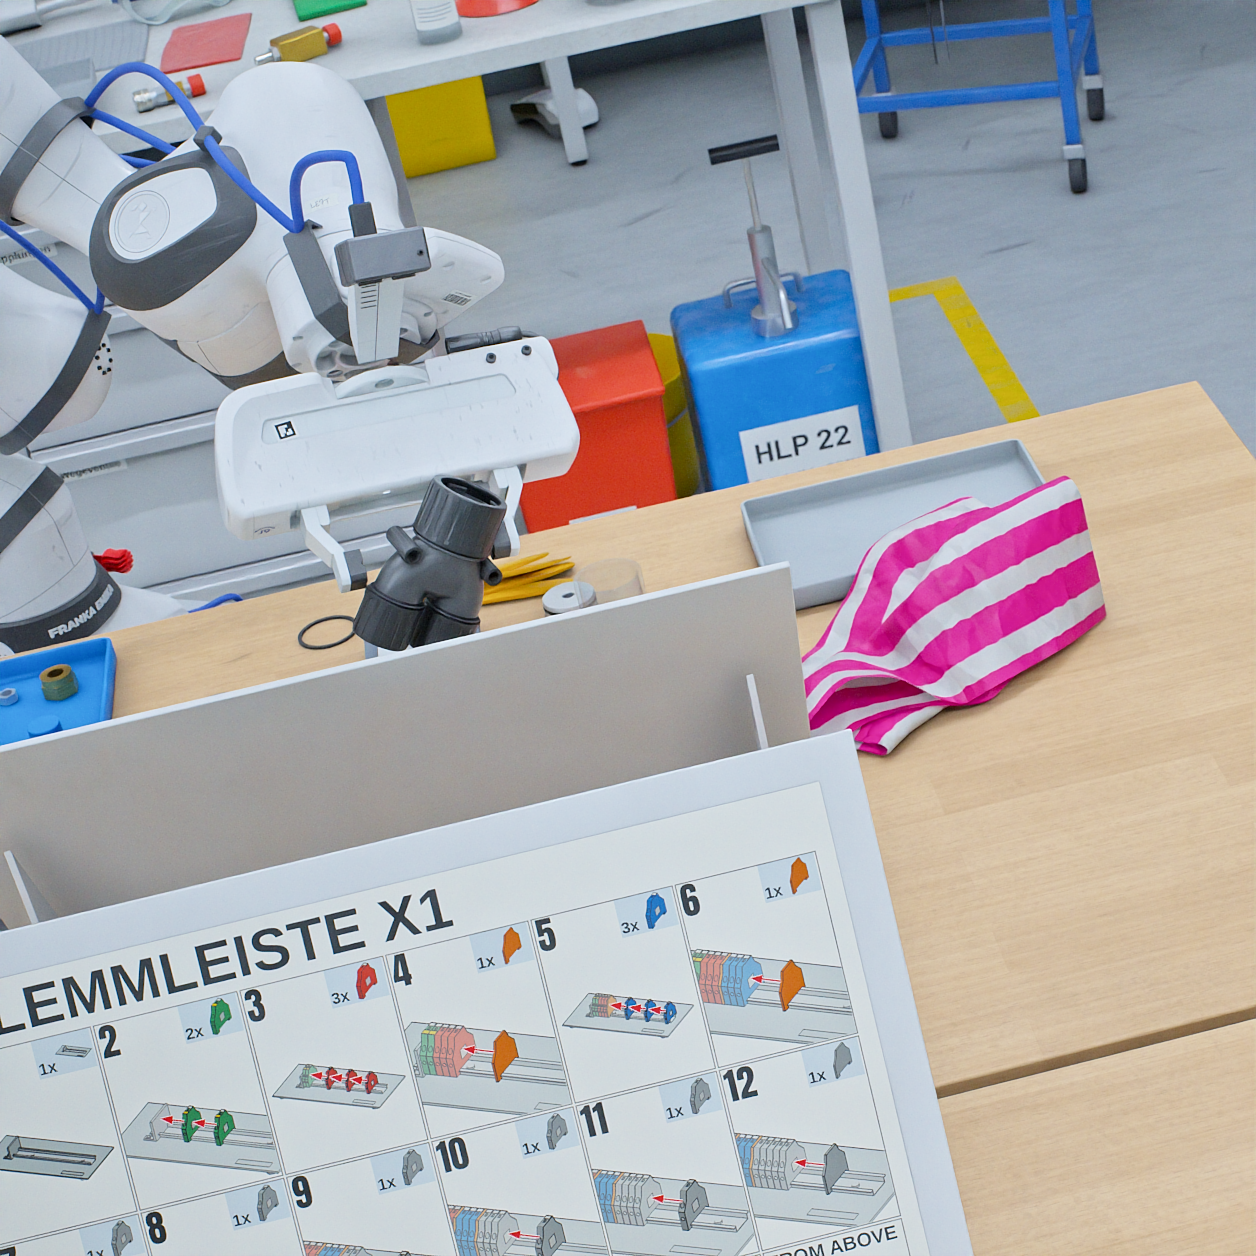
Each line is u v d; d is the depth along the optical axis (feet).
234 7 11.494
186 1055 3.988
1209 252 14.565
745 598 4.583
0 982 3.957
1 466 6.891
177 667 6.562
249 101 5.048
